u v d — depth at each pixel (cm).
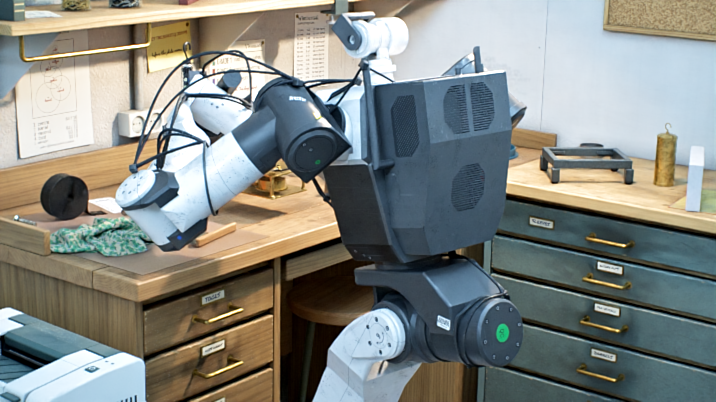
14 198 285.9
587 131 352.0
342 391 239.5
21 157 287.9
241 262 257.6
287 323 367.4
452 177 211.8
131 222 265.8
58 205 274.1
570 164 310.3
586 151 323.8
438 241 213.5
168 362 250.1
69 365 198.6
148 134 215.5
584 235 304.6
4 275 263.6
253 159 208.0
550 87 356.5
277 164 286.4
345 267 353.0
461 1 369.1
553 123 358.0
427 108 205.7
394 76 388.4
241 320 268.0
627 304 302.5
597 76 347.1
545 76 356.8
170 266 246.4
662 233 292.1
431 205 210.0
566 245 310.2
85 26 263.5
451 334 214.0
